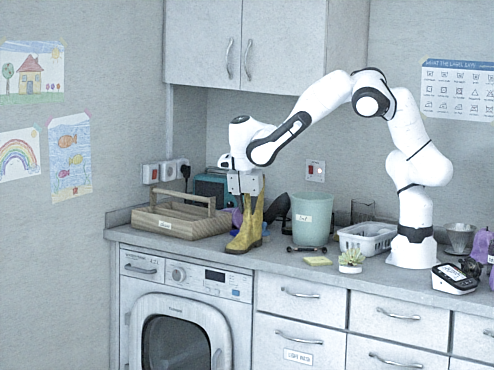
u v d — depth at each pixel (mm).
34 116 3836
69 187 4026
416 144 3653
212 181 4451
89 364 4254
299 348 3808
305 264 3779
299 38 3978
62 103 3941
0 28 3654
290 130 3645
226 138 4624
